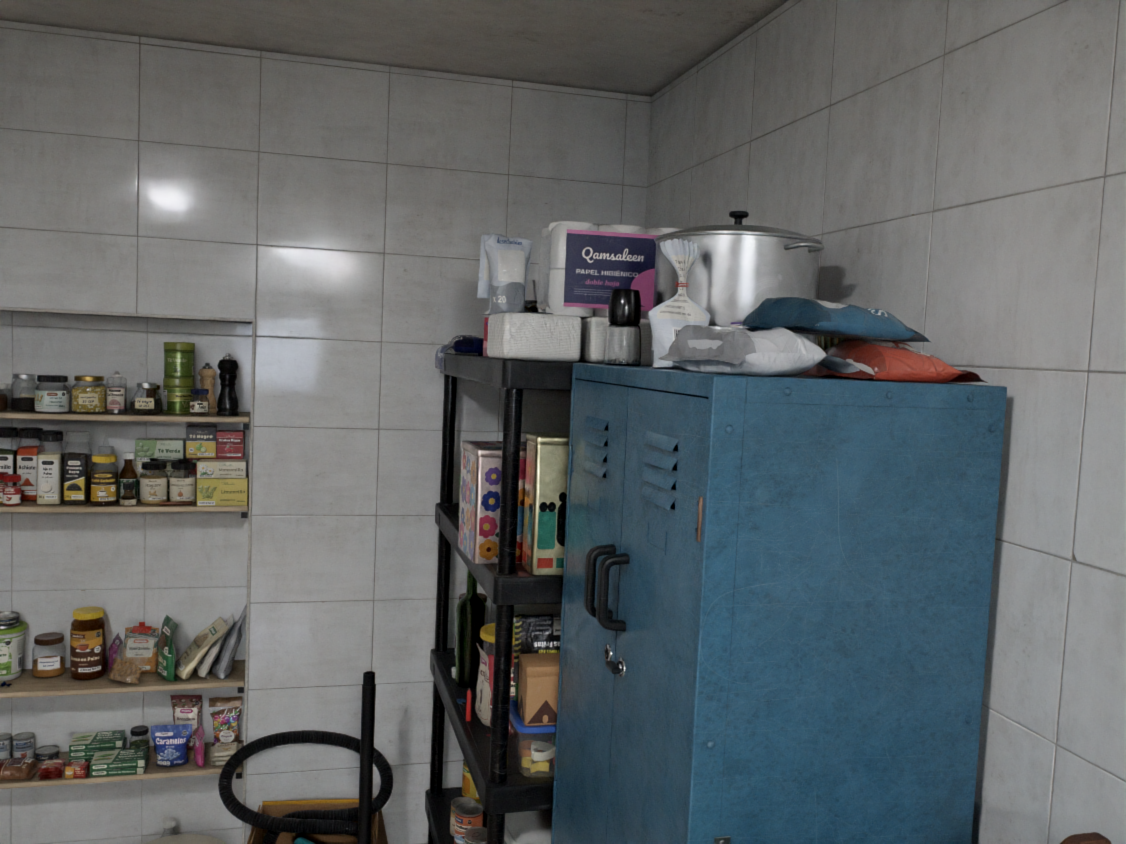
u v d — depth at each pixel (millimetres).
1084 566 1257
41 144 2494
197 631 2877
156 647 2782
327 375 2726
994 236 1436
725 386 1249
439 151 2753
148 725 2864
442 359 2522
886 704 1353
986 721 1428
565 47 2466
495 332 1962
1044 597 1323
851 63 1828
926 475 1338
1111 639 1212
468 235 2794
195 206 2600
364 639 2815
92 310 2558
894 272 1679
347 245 2710
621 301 1761
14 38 2458
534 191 2832
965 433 1349
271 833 2673
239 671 2811
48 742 2797
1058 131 1318
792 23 2057
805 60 1998
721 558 1268
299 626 2765
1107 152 1238
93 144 2525
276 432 2704
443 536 2772
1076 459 1274
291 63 2632
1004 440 1405
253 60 2607
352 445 2760
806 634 1311
